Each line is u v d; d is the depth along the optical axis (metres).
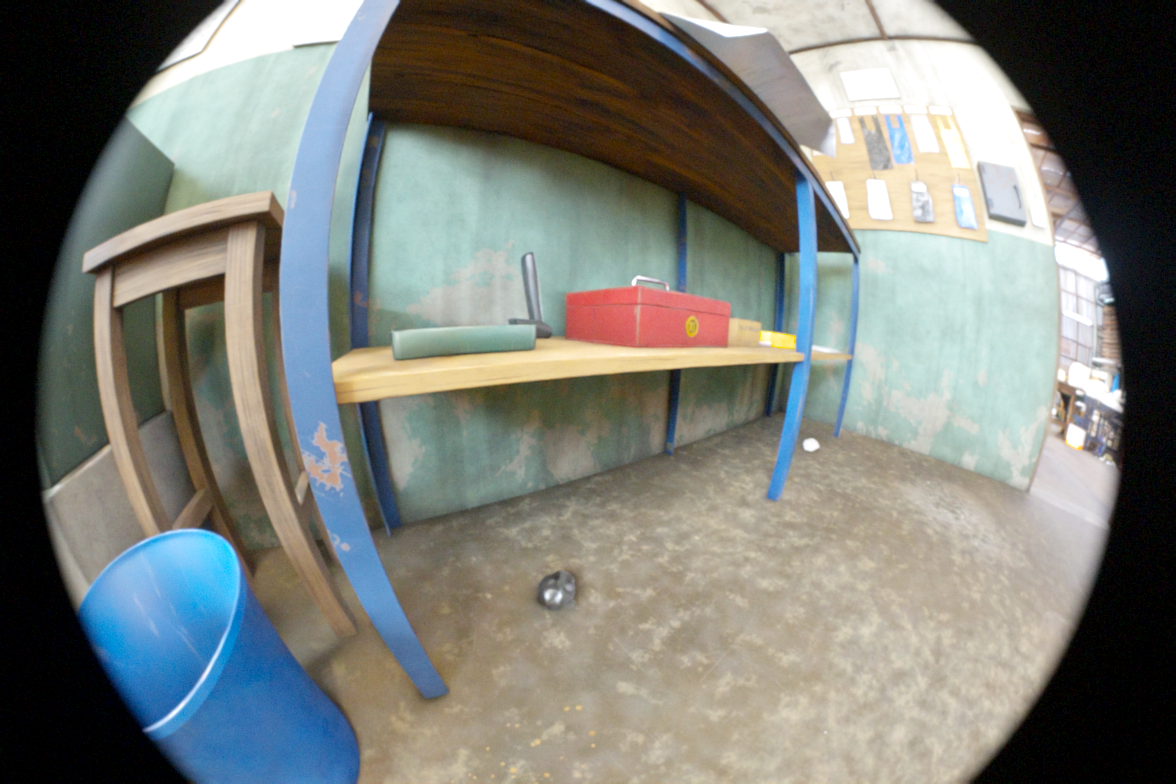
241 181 0.260
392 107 0.349
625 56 0.282
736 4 0.559
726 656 0.344
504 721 0.257
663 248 0.890
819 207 0.699
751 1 0.493
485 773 0.180
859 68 0.543
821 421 1.474
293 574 0.411
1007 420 0.527
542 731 0.248
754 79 0.294
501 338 0.329
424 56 0.237
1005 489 0.485
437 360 0.274
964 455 0.754
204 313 0.298
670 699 0.289
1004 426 0.543
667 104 0.405
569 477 0.898
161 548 0.105
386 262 0.506
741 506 0.751
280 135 0.270
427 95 0.343
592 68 0.319
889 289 1.017
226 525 0.319
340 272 0.459
